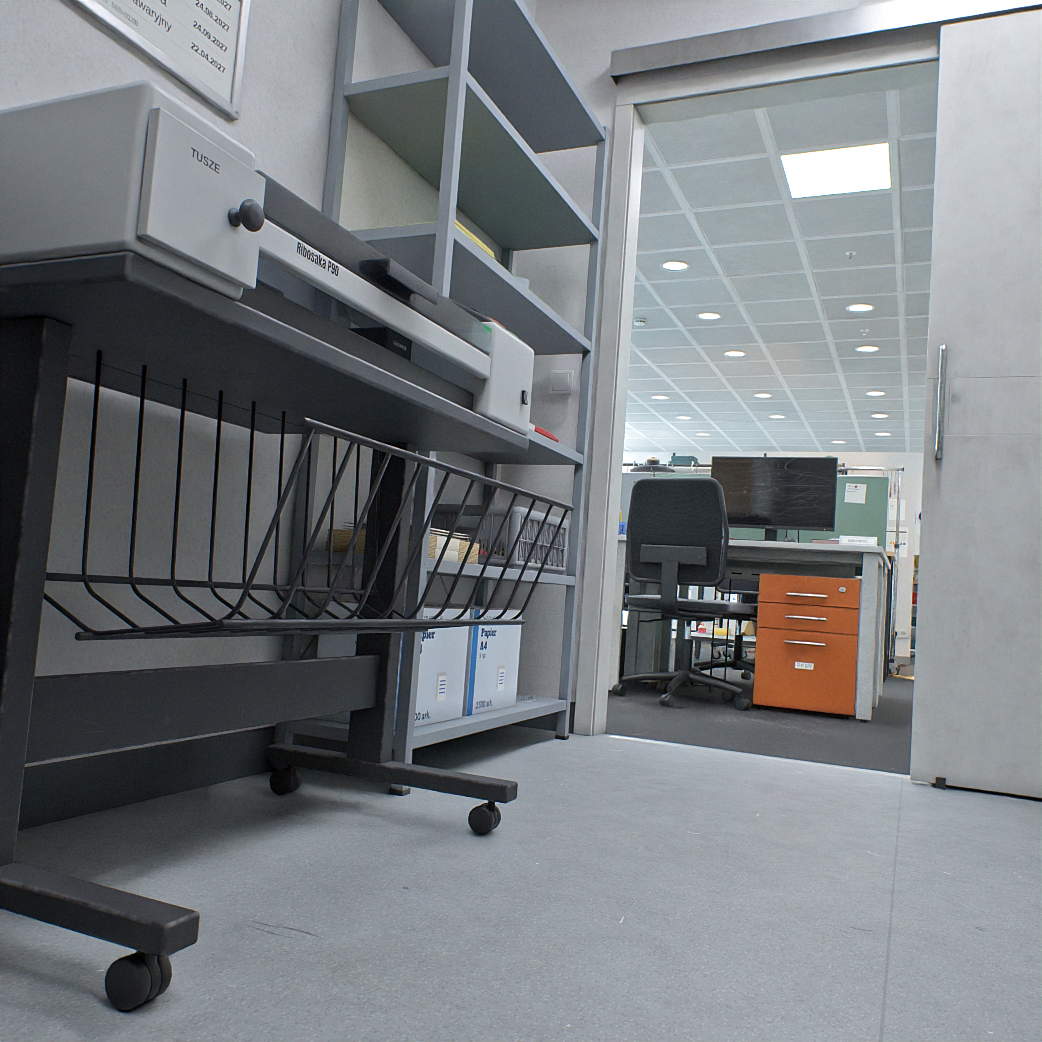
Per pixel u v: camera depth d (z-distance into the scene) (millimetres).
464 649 2267
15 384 1060
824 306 7260
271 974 1017
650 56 2988
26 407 1049
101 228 914
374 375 1301
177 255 952
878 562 4055
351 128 2255
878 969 1160
